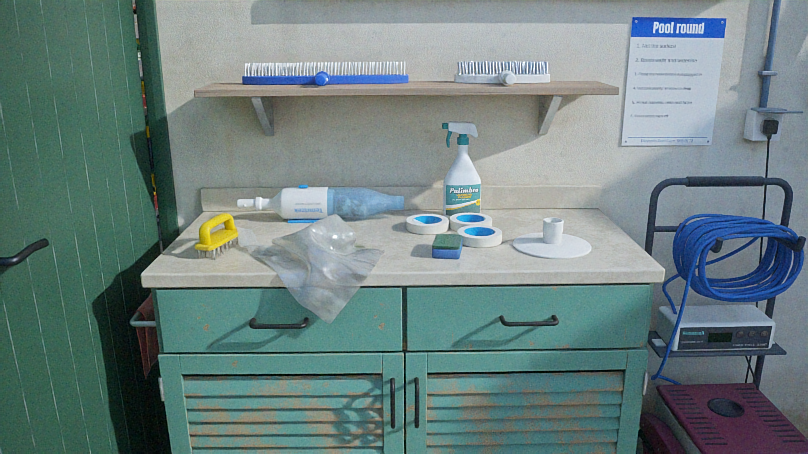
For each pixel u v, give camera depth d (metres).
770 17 1.808
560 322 1.505
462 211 1.829
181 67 1.825
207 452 1.600
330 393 1.550
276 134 1.886
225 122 1.873
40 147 1.300
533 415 1.578
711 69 1.846
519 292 1.481
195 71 1.829
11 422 1.185
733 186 1.846
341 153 1.906
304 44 1.813
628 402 1.569
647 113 1.881
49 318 1.330
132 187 1.769
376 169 1.921
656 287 2.047
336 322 1.496
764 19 1.810
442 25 1.804
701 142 1.908
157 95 1.833
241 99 1.855
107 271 1.609
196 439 1.589
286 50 1.817
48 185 1.331
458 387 1.554
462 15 1.797
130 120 1.757
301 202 1.790
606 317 1.503
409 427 1.579
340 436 1.595
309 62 1.828
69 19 1.417
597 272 1.464
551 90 1.664
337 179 1.928
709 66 1.843
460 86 1.682
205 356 1.514
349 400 1.562
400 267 1.483
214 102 1.856
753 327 1.840
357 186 1.924
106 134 1.608
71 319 1.423
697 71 1.847
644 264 1.493
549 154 1.916
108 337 1.609
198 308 1.480
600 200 1.960
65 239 1.401
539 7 1.793
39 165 1.298
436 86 1.684
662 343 1.904
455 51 1.825
